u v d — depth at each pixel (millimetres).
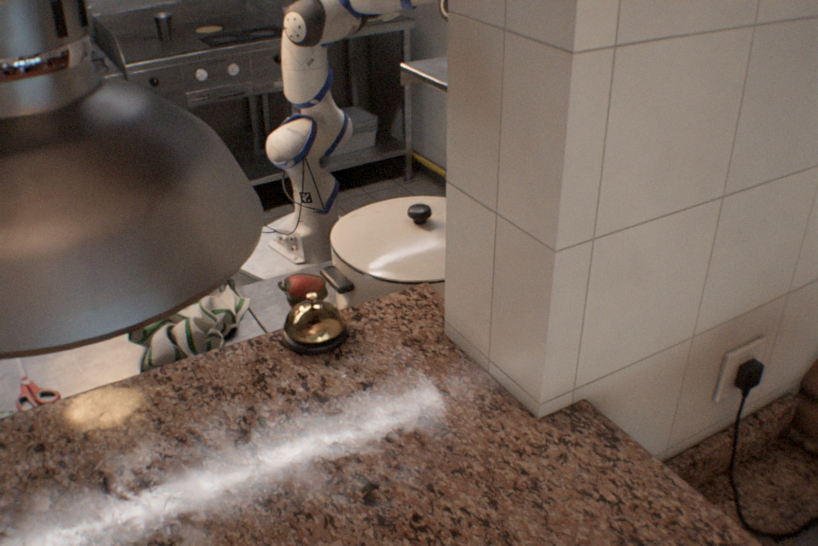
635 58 706
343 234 1360
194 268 531
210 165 567
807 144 921
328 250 2081
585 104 700
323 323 987
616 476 806
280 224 2139
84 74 536
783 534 1060
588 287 824
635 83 721
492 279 891
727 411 1135
